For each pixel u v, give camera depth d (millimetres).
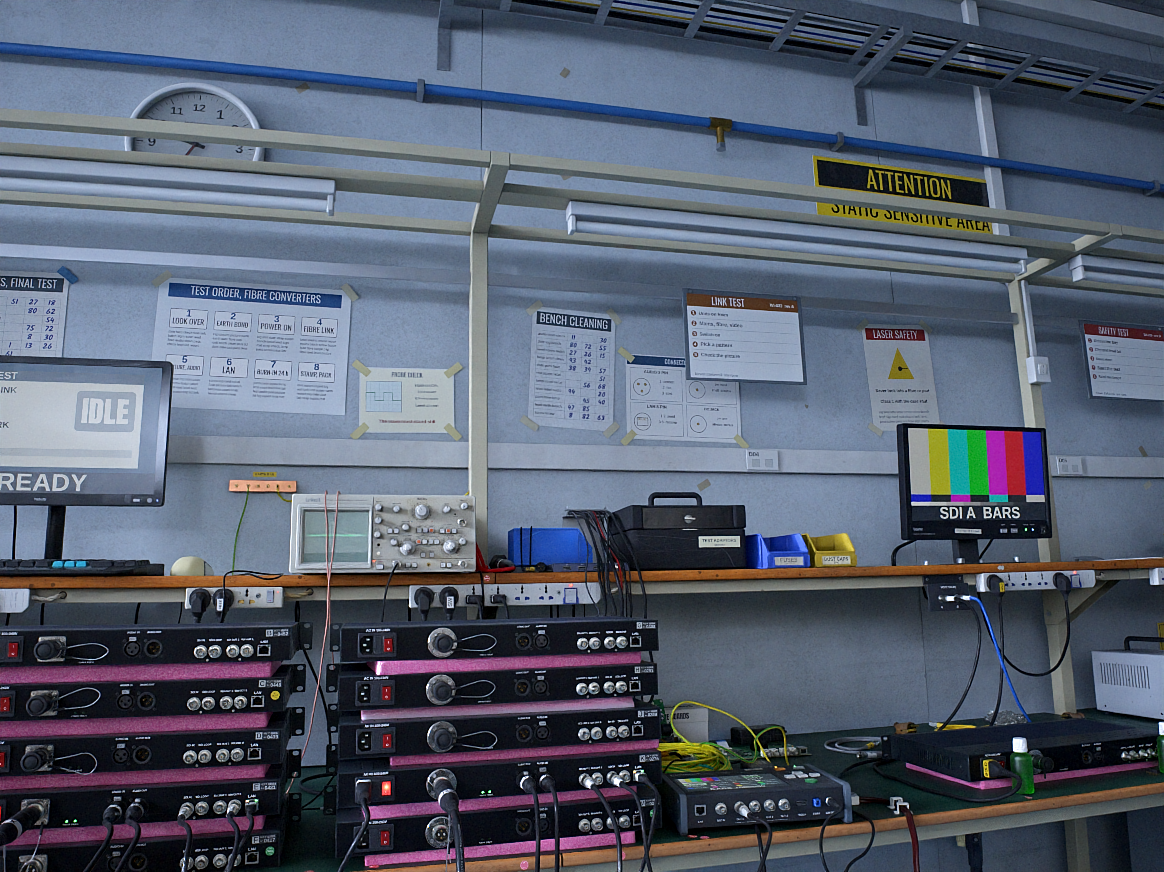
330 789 1484
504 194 1738
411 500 1486
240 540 1791
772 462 2105
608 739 1156
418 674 1107
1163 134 2704
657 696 1950
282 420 1857
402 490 1894
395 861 1063
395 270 1871
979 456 1981
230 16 1995
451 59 2116
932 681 2129
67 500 1569
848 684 2071
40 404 1588
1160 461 2422
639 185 2181
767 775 1291
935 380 2296
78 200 1725
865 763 1575
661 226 1838
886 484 2199
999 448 1998
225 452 1798
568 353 2048
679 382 2105
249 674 1093
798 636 2062
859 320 2270
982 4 2582
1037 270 2208
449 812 940
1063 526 2315
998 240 2023
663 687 1957
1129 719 1966
